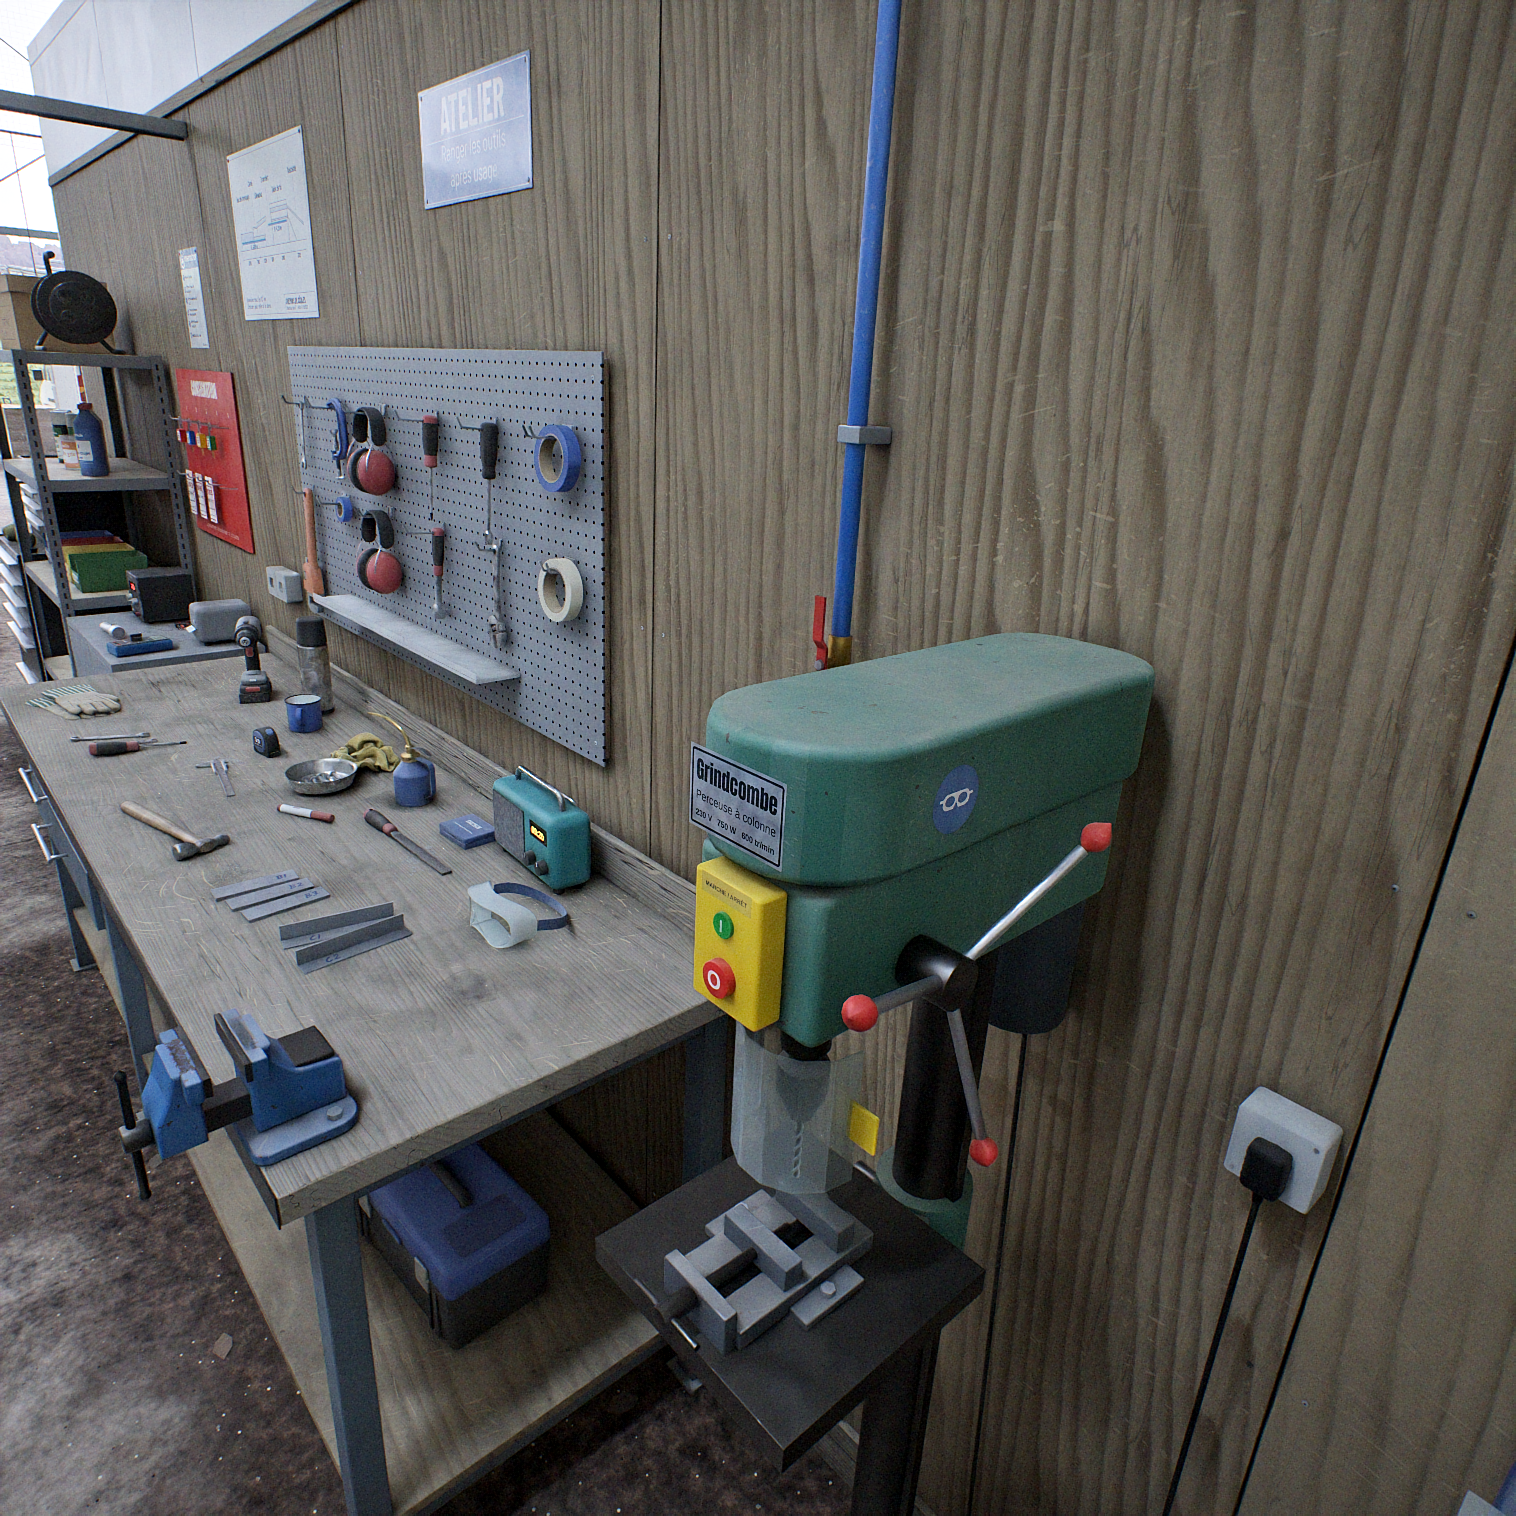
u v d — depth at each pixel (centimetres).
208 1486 168.1
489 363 186.8
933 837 78.2
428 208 196.7
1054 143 100.0
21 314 363.3
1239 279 89.7
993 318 108.9
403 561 234.2
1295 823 95.5
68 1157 235.5
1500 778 82.4
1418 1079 91.7
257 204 264.8
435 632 228.6
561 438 167.2
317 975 155.5
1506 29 72.8
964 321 111.7
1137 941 110.8
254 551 327.1
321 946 159.2
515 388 181.6
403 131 198.6
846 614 127.3
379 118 205.0
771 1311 91.3
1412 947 89.9
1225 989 104.2
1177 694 101.8
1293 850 96.1
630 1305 181.3
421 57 187.9
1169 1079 111.2
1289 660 93.0
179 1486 167.9
